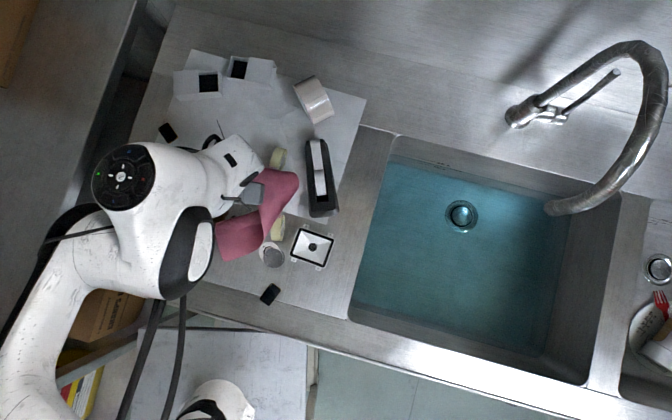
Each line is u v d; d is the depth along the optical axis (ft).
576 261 2.895
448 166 3.146
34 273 1.315
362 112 2.720
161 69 2.802
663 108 1.365
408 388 5.322
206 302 2.581
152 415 3.060
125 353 4.424
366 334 2.530
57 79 2.811
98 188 1.202
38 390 1.132
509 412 5.252
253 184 1.903
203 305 2.579
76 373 3.574
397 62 2.766
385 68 2.762
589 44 2.084
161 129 2.719
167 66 2.804
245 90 2.762
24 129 2.767
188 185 1.338
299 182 2.667
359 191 2.653
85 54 2.831
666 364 3.008
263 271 2.598
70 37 2.851
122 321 4.474
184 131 2.733
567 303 2.865
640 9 1.756
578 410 2.440
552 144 2.663
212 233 1.474
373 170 2.669
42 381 1.185
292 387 3.062
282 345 3.105
